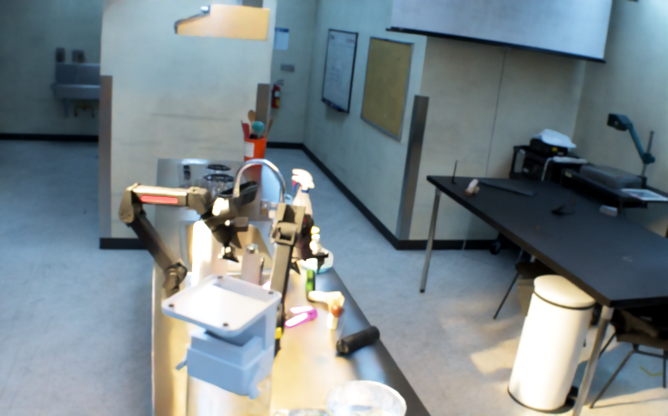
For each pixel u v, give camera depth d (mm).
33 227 4903
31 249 4470
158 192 1922
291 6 8334
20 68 7526
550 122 5476
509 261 5464
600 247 3225
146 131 4486
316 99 8303
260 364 1215
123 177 4543
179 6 4265
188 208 1928
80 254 4512
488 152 5386
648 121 4632
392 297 4469
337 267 4899
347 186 6878
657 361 3866
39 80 7653
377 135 5971
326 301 2211
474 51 5040
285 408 1563
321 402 1609
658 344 3131
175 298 1176
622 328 3246
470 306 4458
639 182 4414
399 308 4304
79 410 2755
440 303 4456
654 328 3143
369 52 6196
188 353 1225
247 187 3198
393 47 5555
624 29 4869
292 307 2133
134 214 1940
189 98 4503
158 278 2219
